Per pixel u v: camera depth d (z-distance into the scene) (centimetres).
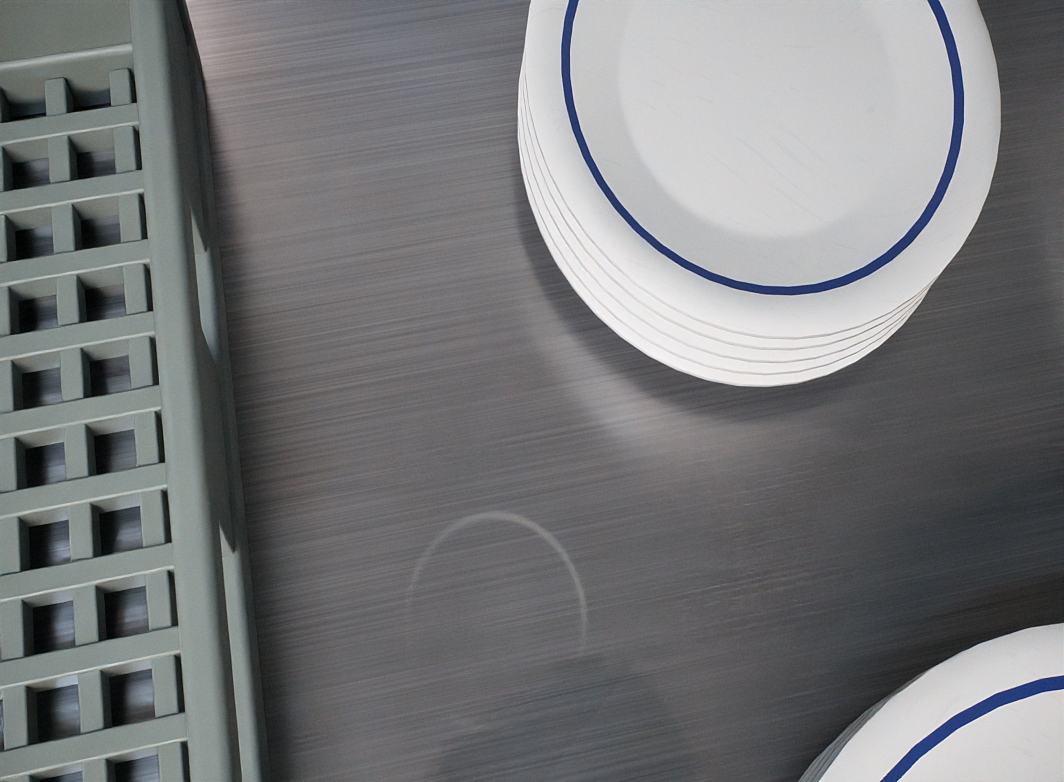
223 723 34.8
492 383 49.0
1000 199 53.0
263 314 49.2
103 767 41.8
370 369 48.9
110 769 42.3
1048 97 54.7
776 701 46.1
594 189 45.5
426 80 52.9
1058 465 49.6
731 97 48.1
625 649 46.3
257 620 45.7
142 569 43.7
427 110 52.5
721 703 45.9
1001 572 48.2
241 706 41.8
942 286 51.6
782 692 46.2
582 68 47.4
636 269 44.5
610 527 47.6
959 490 49.0
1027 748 40.6
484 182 51.6
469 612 46.3
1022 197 53.1
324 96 52.3
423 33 53.5
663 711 45.6
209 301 46.0
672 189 46.7
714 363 46.8
